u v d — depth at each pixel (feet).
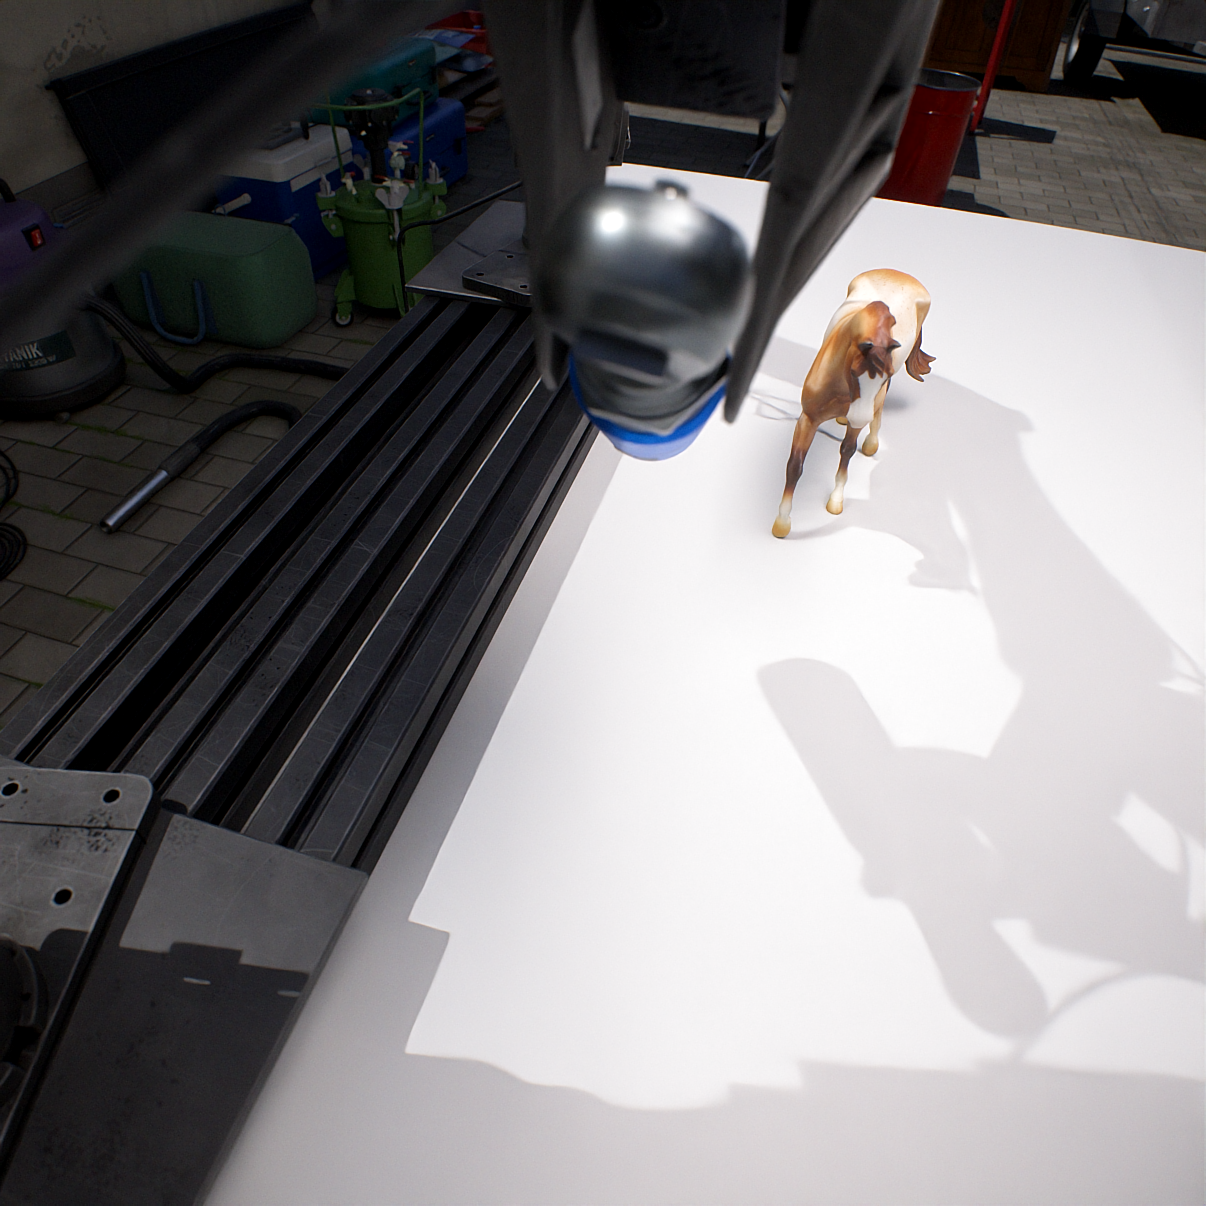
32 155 7.288
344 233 7.339
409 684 1.207
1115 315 2.486
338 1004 1.013
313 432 1.654
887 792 1.260
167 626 1.269
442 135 10.064
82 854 0.942
